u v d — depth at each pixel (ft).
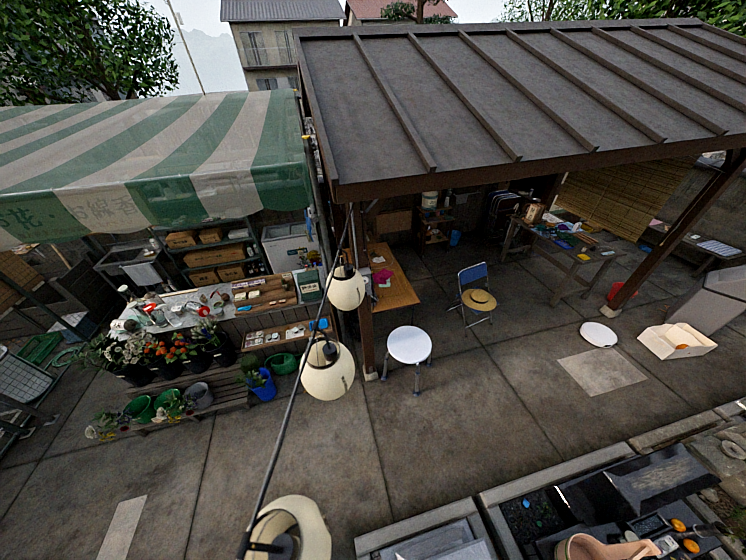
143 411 7.356
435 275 13.392
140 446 7.683
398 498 6.498
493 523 5.732
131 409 7.608
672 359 9.135
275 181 3.841
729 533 4.623
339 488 6.705
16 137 6.023
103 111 7.733
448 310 11.387
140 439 7.834
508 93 4.937
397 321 11.060
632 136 4.309
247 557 1.679
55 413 8.573
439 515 5.834
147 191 3.523
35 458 7.554
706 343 9.051
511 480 6.681
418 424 7.827
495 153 3.873
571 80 5.342
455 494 6.511
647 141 4.247
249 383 8.183
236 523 6.263
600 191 10.286
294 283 8.438
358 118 4.220
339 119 4.178
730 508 5.783
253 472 7.057
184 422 8.175
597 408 7.965
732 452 5.425
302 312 8.428
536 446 7.248
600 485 4.931
